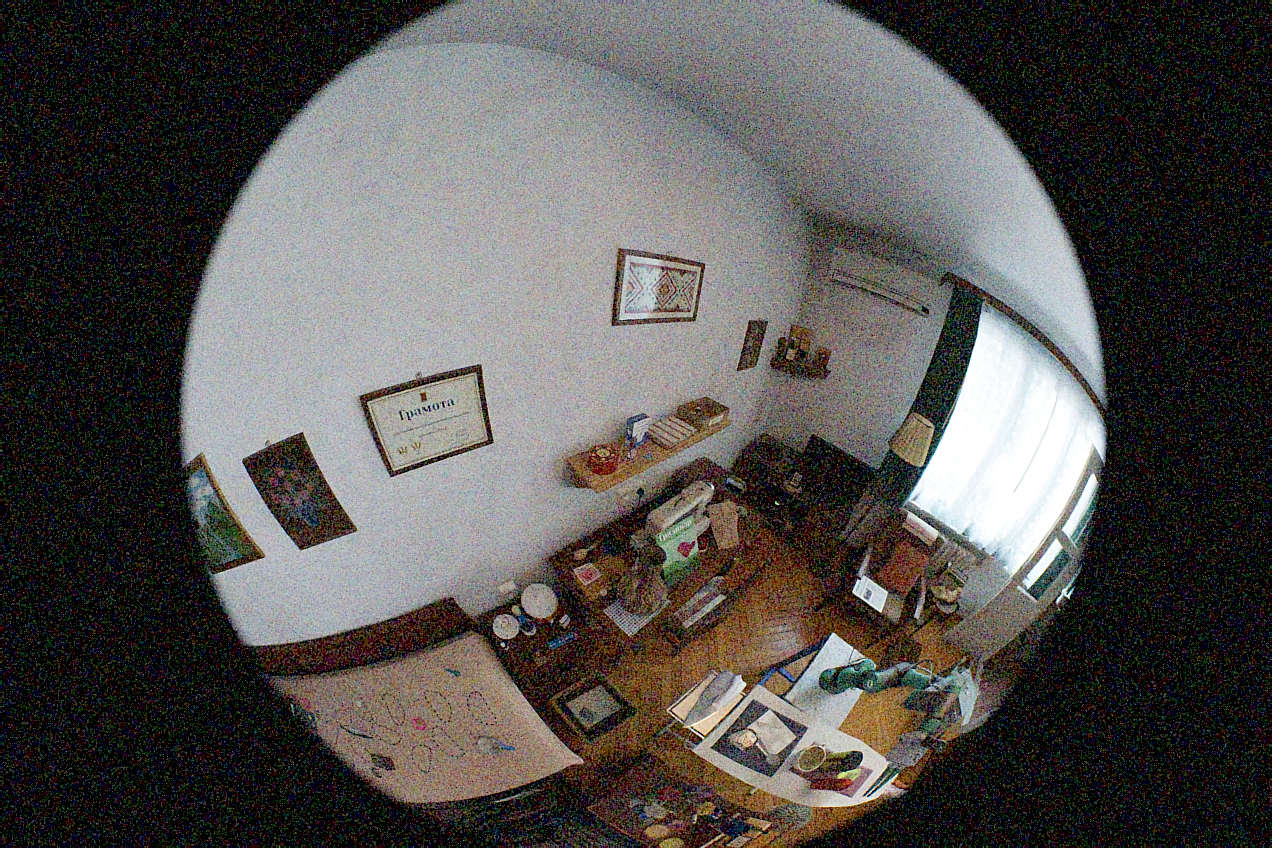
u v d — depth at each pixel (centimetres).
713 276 109.5
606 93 41.9
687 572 116.3
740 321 140.5
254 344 15.7
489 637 101.3
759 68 26.4
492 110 30.5
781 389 232.4
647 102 49.7
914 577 114.7
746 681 114.4
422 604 75.4
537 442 88.1
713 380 147.4
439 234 42.1
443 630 82.0
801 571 190.6
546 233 59.1
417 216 36.3
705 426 125.2
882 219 95.5
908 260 118.9
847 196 90.6
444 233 42.8
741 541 135.4
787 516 208.8
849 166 61.5
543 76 29.8
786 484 207.4
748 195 99.1
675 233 85.6
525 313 66.6
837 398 195.5
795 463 221.5
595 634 141.5
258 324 15.3
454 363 59.0
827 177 80.3
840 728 65.2
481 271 53.4
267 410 22.7
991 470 89.7
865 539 193.1
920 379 138.7
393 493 57.5
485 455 76.2
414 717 38.1
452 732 41.4
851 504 188.4
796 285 174.7
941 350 106.0
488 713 57.2
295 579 29.4
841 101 26.8
